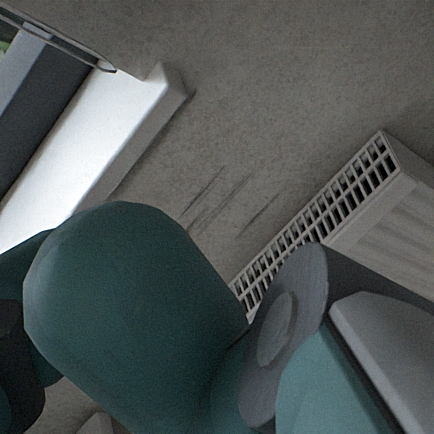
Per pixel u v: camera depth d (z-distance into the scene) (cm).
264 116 73.3
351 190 80.2
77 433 108.7
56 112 71.6
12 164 74.5
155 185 74.5
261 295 87.0
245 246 91.5
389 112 82.1
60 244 6.4
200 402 7.2
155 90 61.3
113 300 6.2
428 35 74.4
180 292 6.7
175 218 80.4
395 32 71.8
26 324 6.6
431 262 98.3
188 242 7.1
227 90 68.1
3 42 221.7
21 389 9.0
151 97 61.5
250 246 92.0
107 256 6.3
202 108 68.6
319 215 83.9
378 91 78.2
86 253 6.3
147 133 63.6
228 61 65.2
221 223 85.1
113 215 6.7
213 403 6.8
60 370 6.7
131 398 6.9
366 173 79.1
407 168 78.1
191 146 72.1
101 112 66.8
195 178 76.4
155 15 57.9
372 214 80.4
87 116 68.4
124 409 7.0
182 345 6.8
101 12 55.5
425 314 5.3
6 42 225.1
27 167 75.1
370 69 74.7
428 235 91.1
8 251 9.8
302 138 78.9
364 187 79.7
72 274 6.2
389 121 83.5
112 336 6.3
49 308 6.2
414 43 74.4
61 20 54.6
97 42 57.5
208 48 63.0
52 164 71.5
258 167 79.6
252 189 82.4
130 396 6.8
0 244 76.3
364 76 75.2
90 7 54.8
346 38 69.5
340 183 81.9
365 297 5.1
